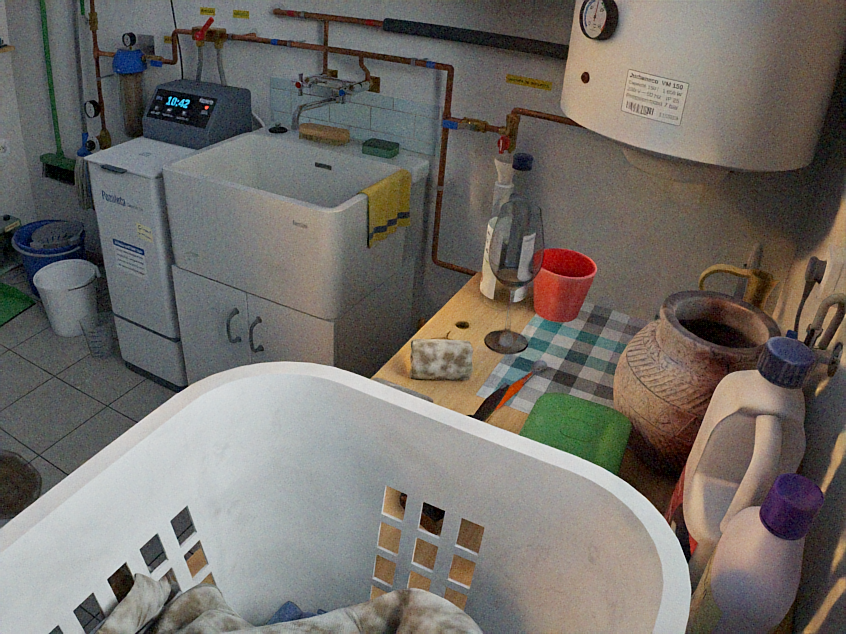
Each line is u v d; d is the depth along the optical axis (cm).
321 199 204.0
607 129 118.3
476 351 104.5
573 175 180.0
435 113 189.4
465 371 94.9
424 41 181.6
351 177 195.5
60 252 259.3
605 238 183.9
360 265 175.0
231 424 52.9
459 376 95.8
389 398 51.8
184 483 49.8
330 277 166.1
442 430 50.0
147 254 199.6
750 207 161.7
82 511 41.1
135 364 230.7
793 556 45.0
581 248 188.5
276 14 194.0
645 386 78.0
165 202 190.0
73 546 40.7
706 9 99.0
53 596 39.4
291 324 179.9
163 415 47.9
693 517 61.2
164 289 203.5
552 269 117.0
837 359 85.3
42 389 222.6
